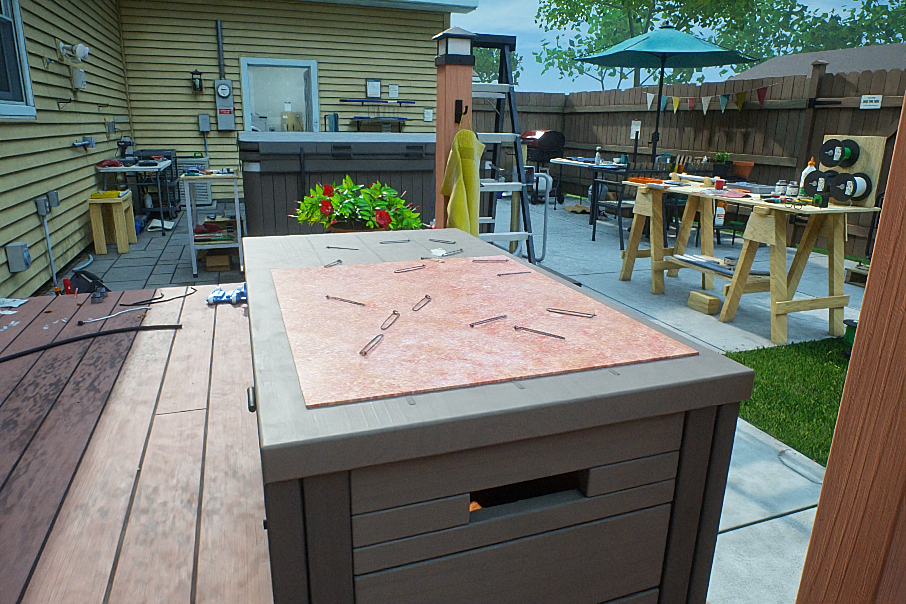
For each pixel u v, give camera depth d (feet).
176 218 24.988
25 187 13.305
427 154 16.366
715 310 13.284
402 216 9.429
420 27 30.884
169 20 27.033
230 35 28.003
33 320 7.997
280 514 1.617
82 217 17.982
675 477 2.146
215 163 29.278
